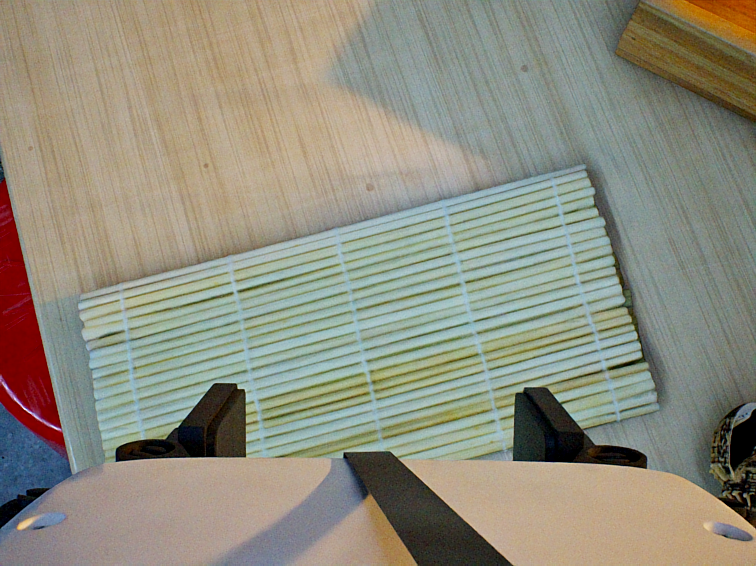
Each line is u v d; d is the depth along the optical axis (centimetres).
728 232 40.6
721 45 37.7
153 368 38.4
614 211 40.9
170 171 41.8
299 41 43.4
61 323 40.1
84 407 39.1
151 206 41.4
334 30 43.5
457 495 10.9
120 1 44.1
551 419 17.2
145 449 16.1
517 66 42.9
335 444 37.5
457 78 42.8
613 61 42.8
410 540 7.5
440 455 37.6
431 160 41.7
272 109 42.5
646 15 38.6
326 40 43.4
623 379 37.7
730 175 41.3
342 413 38.0
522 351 38.7
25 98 42.9
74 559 9.1
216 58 43.3
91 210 41.4
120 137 42.3
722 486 36.3
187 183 41.7
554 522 10.0
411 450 37.5
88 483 11.9
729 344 39.3
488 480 11.7
